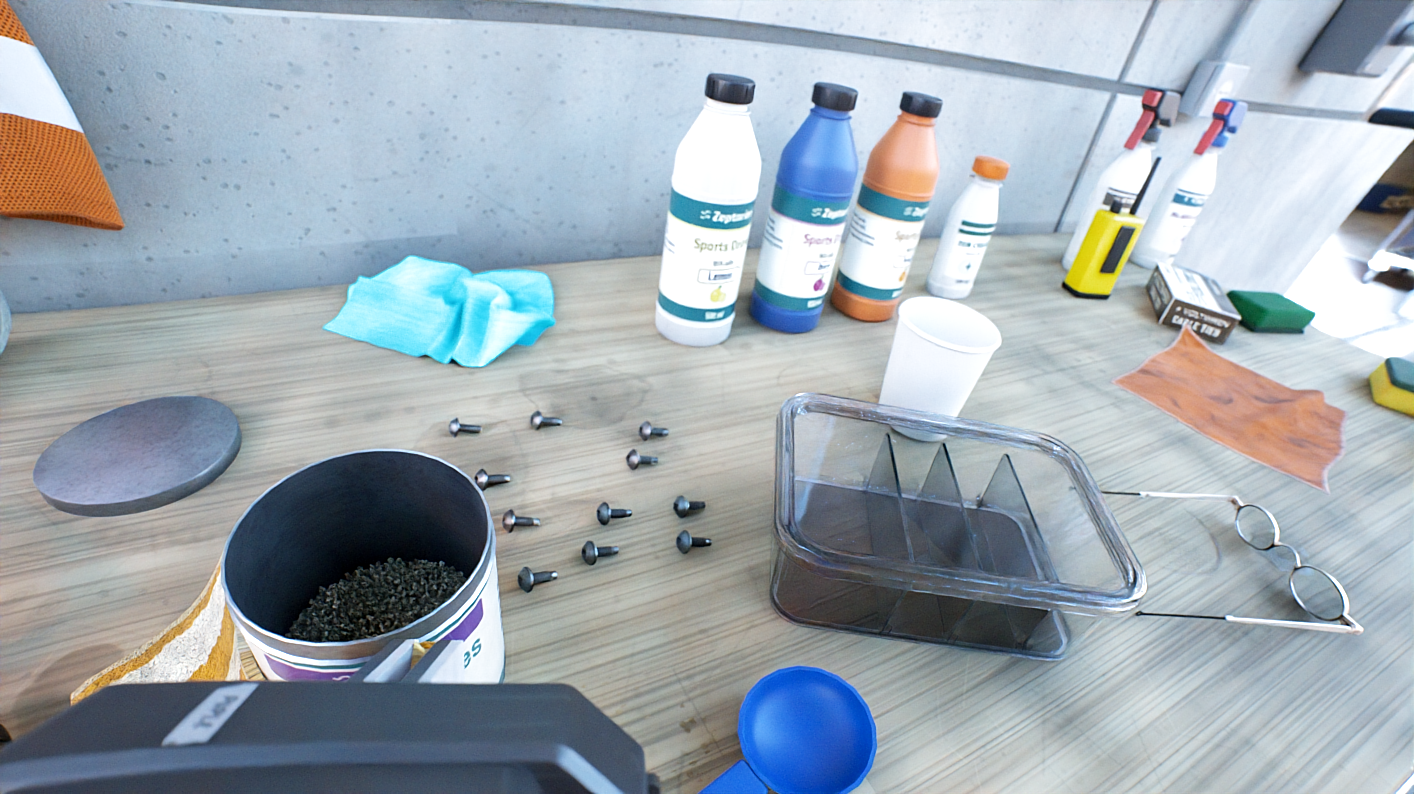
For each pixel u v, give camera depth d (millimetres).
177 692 111
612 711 289
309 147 503
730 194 489
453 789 93
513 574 345
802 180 530
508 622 320
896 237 599
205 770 94
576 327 567
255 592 235
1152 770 293
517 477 406
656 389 507
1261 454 549
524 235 638
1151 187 1105
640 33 575
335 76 483
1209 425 579
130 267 489
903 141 562
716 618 340
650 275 672
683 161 487
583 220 658
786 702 295
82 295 485
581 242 671
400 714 109
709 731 287
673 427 471
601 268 671
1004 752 293
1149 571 408
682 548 369
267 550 243
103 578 301
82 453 351
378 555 299
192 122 456
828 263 577
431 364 492
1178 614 371
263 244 528
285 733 100
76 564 305
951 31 722
